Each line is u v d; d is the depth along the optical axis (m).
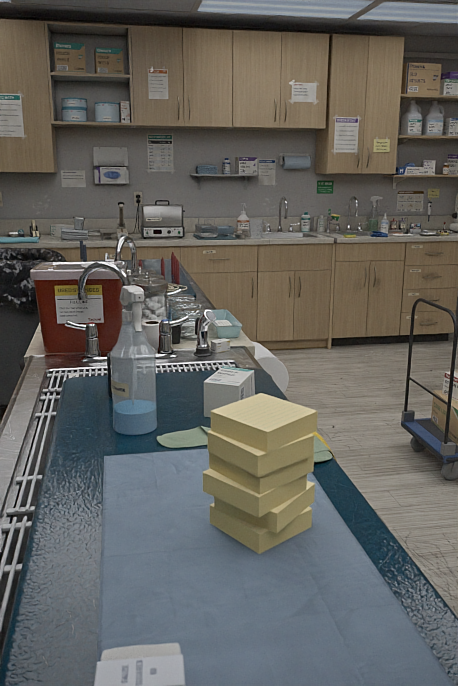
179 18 4.923
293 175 5.566
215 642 0.680
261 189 5.546
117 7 4.614
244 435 0.825
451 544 2.559
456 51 5.556
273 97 5.053
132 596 0.757
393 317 5.398
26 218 5.255
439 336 5.611
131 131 5.235
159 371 1.748
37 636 0.694
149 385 1.207
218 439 0.853
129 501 0.973
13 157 4.818
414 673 0.644
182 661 0.594
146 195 5.382
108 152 5.239
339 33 5.341
